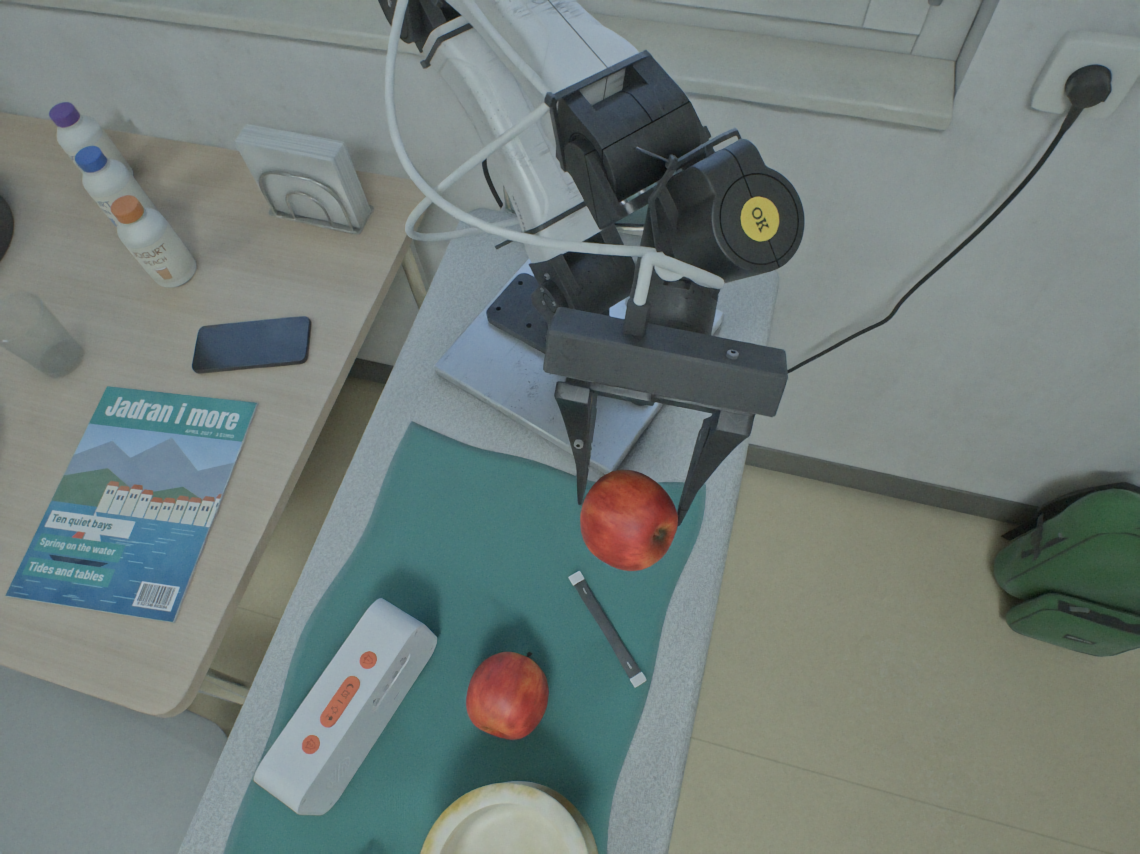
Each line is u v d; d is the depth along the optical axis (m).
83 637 0.820
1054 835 1.322
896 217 0.975
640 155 0.450
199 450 0.916
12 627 0.830
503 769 0.609
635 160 0.450
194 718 1.084
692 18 0.877
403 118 1.058
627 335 0.389
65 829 1.005
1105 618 1.300
